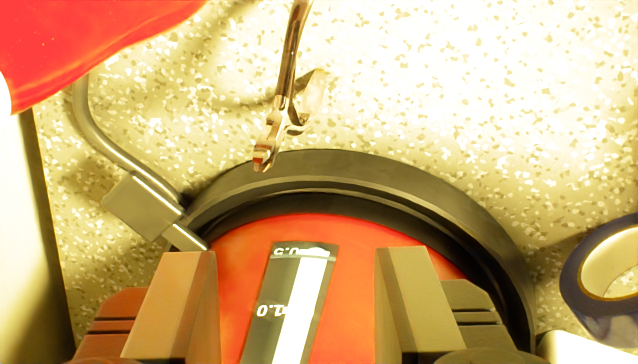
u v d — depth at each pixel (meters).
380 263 0.122
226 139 0.430
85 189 0.465
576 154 0.398
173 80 0.417
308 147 0.424
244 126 0.424
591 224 0.417
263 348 0.350
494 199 0.420
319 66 0.398
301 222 0.399
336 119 0.412
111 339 0.111
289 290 0.369
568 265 0.407
